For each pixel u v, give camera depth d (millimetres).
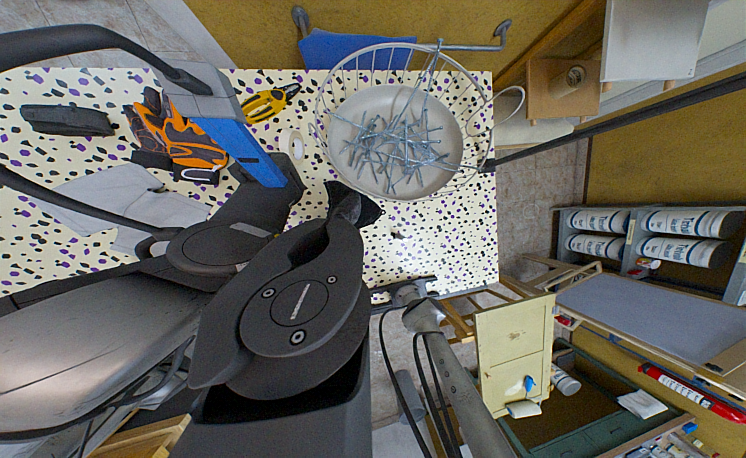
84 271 356
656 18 373
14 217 318
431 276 520
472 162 472
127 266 90
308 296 64
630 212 1215
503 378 919
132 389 143
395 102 391
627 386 1644
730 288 905
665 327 784
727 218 911
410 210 468
